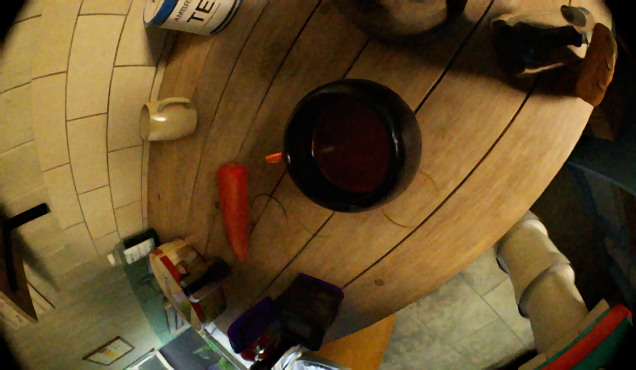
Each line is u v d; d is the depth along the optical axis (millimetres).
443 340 1123
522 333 786
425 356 1224
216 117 285
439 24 103
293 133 166
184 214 412
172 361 2628
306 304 230
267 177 267
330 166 210
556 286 134
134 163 420
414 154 141
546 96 99
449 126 158
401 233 205
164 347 2754
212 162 314
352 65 184
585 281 478
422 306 1143
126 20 183
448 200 175
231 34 234
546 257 178
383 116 126
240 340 200
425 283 205
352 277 248
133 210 504
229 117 272
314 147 212
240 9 216
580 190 480
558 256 161
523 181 132
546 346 91
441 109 157
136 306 842
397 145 128
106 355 723
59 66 121
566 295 109
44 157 172
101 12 130
